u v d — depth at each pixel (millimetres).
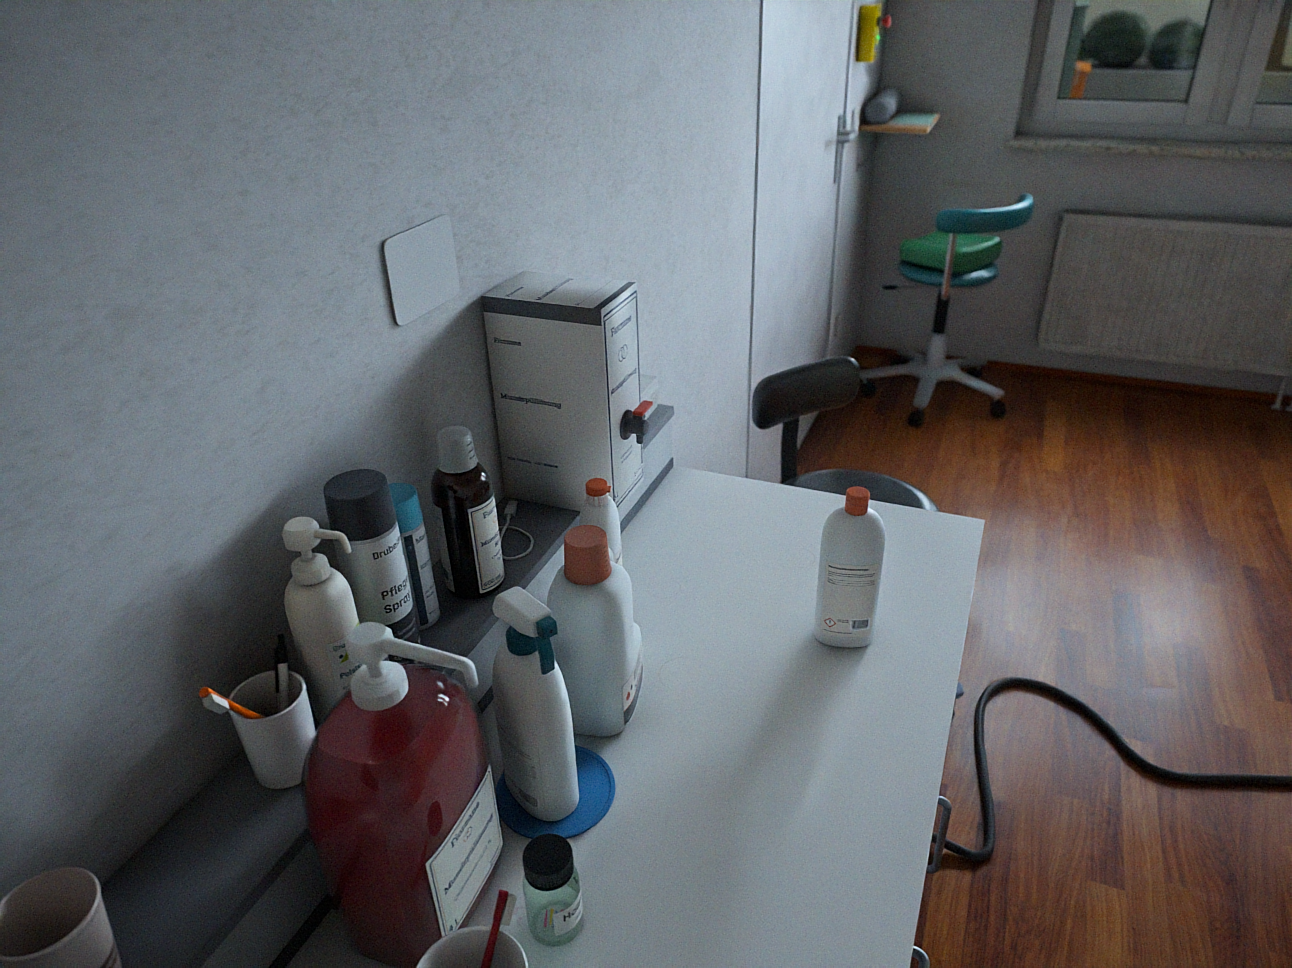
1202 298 3418
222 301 797
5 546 655
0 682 668
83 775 747
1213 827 1879
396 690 753
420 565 1023
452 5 1024
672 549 1402
